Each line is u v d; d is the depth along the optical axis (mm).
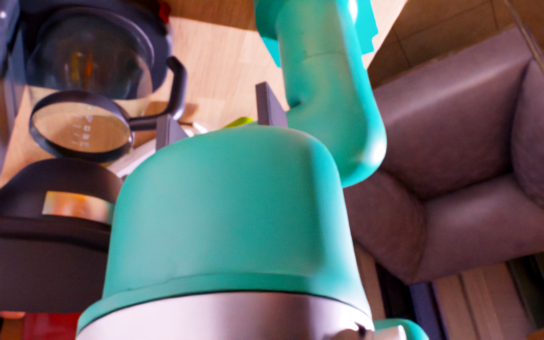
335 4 489
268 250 119
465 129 1534
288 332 101
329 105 412
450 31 1840
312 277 111
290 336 100
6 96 524
